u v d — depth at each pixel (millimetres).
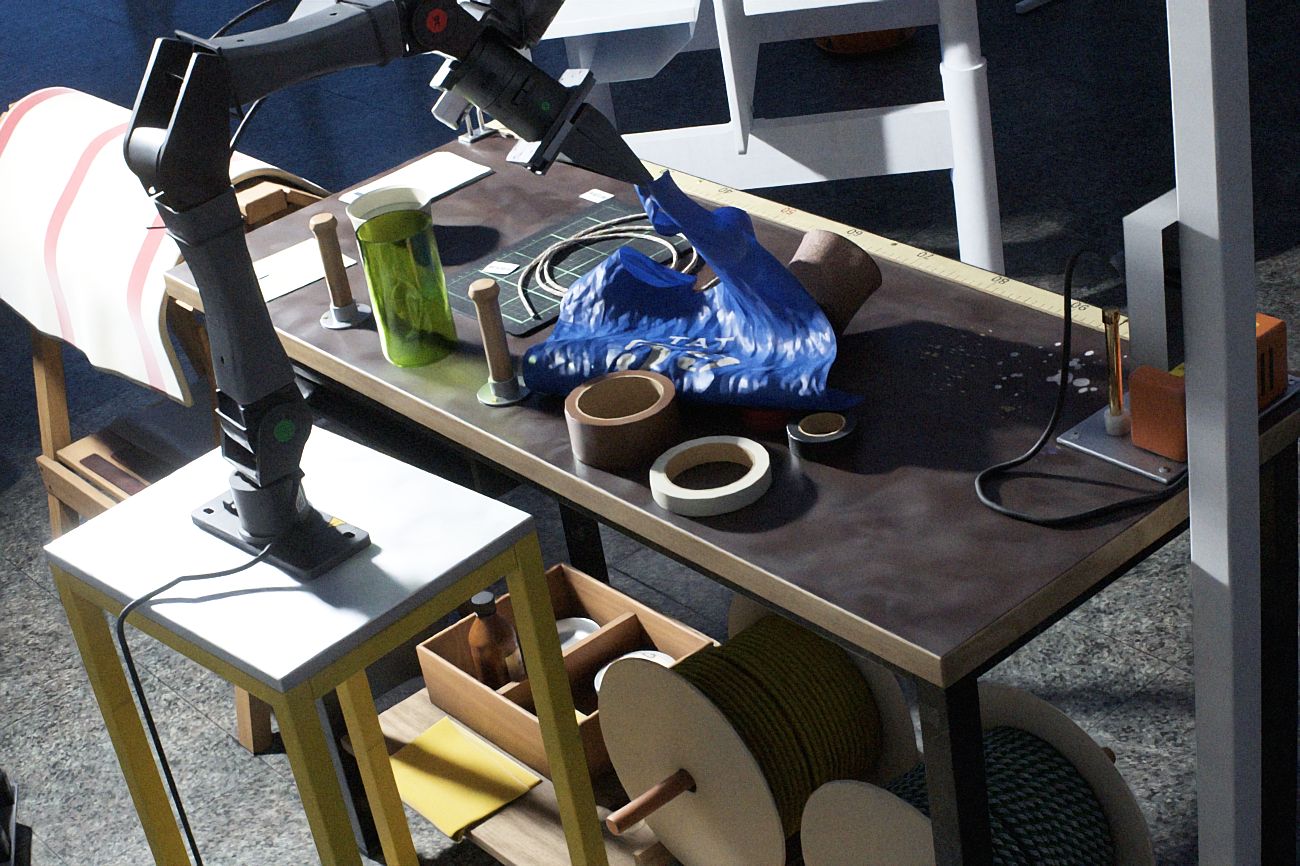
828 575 1756
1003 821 2106
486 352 2079
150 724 2003
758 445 1913
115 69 5928
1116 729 2879
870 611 1705
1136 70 4805
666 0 3458
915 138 3633
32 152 3147
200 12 6252
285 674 1825
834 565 1767
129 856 2966
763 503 1864
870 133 3636
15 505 3877
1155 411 1800
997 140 4585
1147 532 1764
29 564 3690
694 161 3689
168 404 3498
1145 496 1771
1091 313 2055
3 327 4557
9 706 3327
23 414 4187
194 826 3003
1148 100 4651
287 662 1839
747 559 1794
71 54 6116
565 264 2326
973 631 1661
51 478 3434
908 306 2132
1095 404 1918
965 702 1712
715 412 2011
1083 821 2133
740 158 3679
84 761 3173
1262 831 2131
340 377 2236
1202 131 1520
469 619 2820
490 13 1952
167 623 1935
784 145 3660
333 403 2475
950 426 1925
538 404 2076
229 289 1875
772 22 4281
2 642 3489
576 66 4350
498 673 2720
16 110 3232
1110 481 1809
